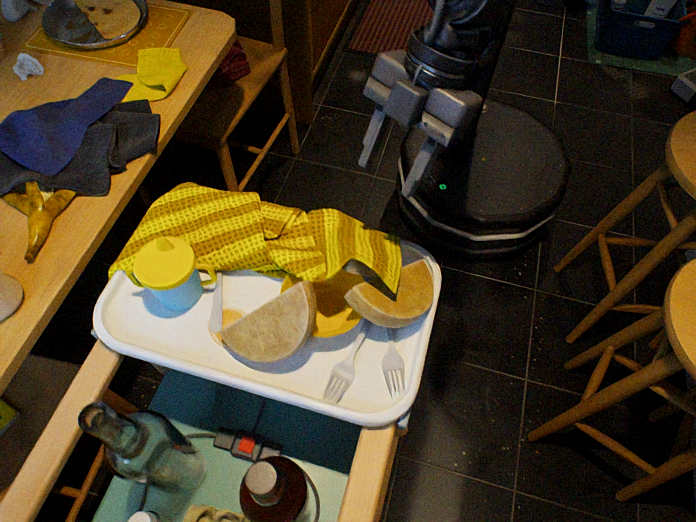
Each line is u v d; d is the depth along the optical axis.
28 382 0.929
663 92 2.069
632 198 1.224
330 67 2.113
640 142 1.916
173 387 0.812
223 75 1.341
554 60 2.165
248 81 1.377
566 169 1.492
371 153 0.575
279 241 0.696
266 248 0.664
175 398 0.803
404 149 1.527
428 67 0.470
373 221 1.697
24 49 0.969
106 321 0.657
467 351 1.459
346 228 0.687
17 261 0.724
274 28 1.392
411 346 0.650
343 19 2.194
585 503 1.253
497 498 1.255
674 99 2.048
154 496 0.728
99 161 0.791
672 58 2.185
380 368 0.634
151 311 0.670
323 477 0.745
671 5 2.122
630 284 1.204
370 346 0.649
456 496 1.256
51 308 0.697
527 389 1.403
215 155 1.841
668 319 0.805
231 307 0.675
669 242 1.077
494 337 1.483
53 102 0.886
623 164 1.855
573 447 1.323
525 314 1.525
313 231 0.712
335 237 0.662
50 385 0.926
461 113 0.478
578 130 1.944
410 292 0.637
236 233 0.681
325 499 0.730
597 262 1.628
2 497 0.827
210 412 0.792
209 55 0.976
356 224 0.712
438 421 1.352
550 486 1.272
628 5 2.306
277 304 0.588
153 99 0.902
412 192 0.568
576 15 2.342
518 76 2.105
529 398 1.390
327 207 1.725
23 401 0.910
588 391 1.137
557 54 2.187
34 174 0.773
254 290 0.689
